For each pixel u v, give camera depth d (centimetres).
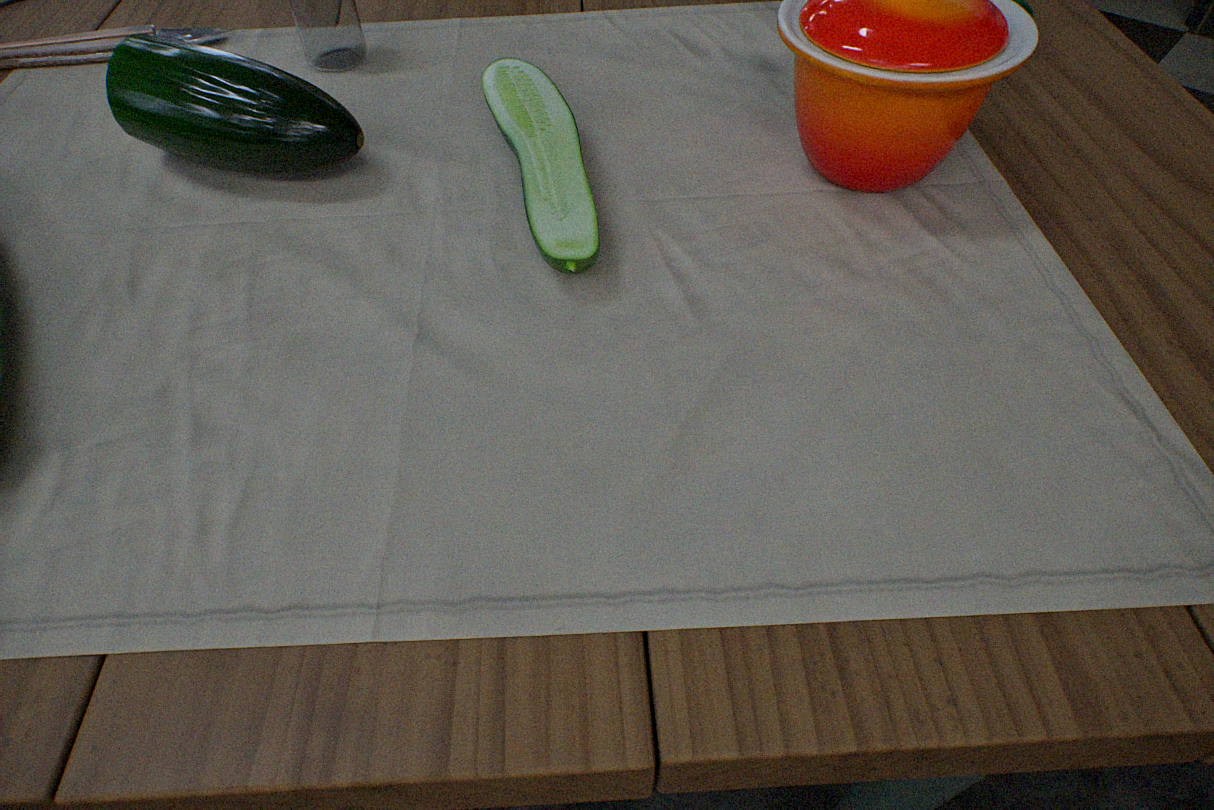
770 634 22.6
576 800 22.5
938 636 22.4
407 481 26.4
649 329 30.9
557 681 21.9
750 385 28.8
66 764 21.1
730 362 29.6
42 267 34.7
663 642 22.5
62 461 27.5
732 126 40.5
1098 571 23.5
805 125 35.0
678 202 36.3
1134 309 30.9
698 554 24.3
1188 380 28.4
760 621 22.8
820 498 25.5
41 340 31.6
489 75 41.0
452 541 24.9
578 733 21.0
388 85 44.6
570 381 29.2
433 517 25.5
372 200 37.2
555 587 23.7
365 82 44.9
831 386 28.6
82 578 24.4
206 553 24.9
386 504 25.8
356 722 21.3
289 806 21.5
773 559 24.1
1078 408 27.6
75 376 30.2
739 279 32.7
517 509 25.6
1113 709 20.9
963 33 30.1
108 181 39.0
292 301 32.7
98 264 34.7
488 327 31.3
